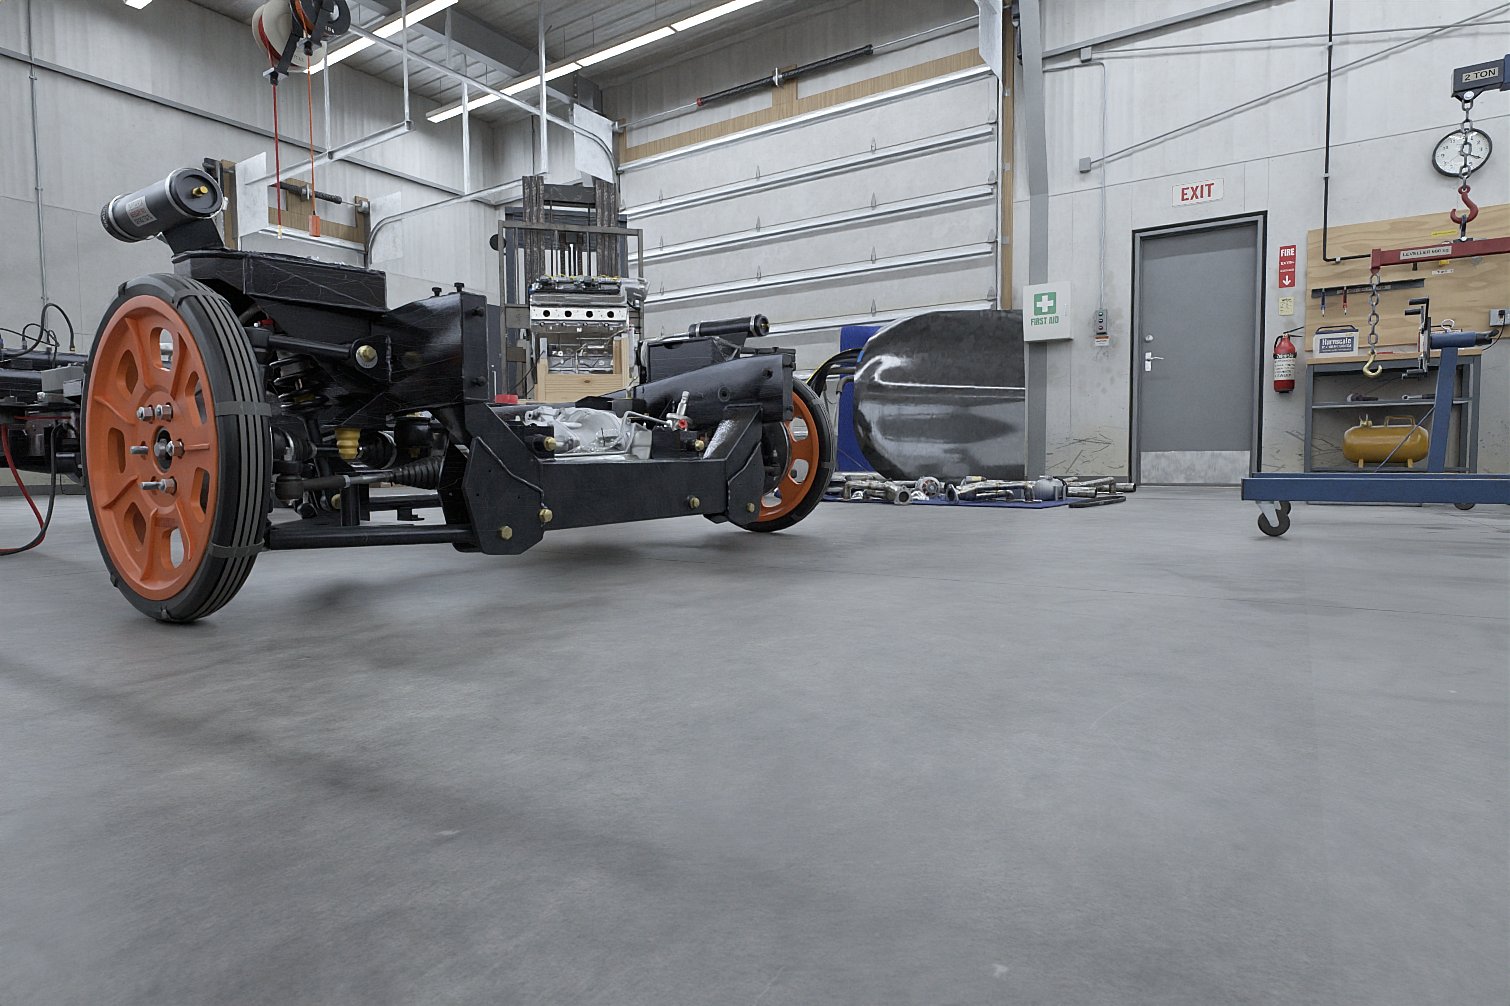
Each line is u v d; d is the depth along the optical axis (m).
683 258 8.897
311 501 1.866
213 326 1.229
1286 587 1.625
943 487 5.440
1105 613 1.377
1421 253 2.692
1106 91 6.571
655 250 9.108
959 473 6.029
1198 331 6.378
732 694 0.927
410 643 1.199
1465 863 0.533
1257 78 6.005
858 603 1.491
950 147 7.209
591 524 1.844
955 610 1.415
